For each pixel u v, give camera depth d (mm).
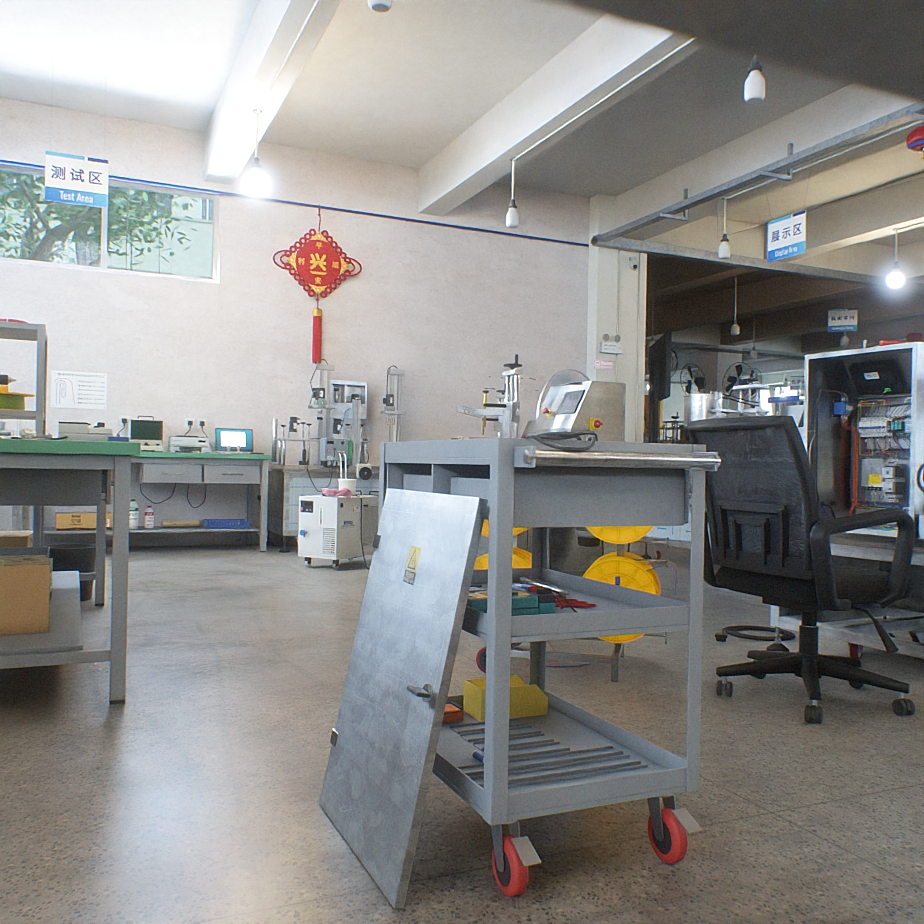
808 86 6398
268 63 5269
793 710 2721
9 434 3424
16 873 1557
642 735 2435
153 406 7375
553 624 1525
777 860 1672
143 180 7281
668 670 3226
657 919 1444
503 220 8734
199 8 5468
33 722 2440
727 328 16695
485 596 1667
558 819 1844
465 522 1545
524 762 1752
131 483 7306
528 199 8850
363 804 1673
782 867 1642
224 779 2035
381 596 1839
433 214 8389
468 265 8577
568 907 1477
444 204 8058
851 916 1466
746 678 3127
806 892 1547
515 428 5452
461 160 7428
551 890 1535
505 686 1484
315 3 4535
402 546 1795
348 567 6175
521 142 6472
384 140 7643
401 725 1596
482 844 1715
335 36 5792
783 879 1594
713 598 5050
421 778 1475
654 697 2842
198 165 7516
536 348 8897
